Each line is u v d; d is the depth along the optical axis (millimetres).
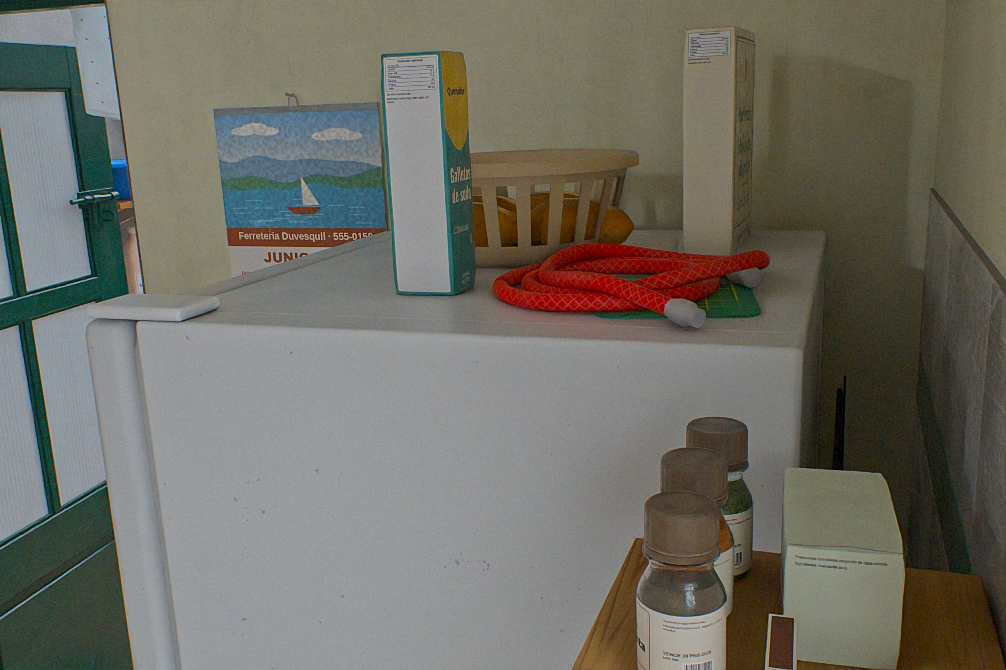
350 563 821
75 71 2633
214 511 856
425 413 762
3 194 2402
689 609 485
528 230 994
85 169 2679
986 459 635
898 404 1277
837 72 1207
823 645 519
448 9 1351
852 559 504
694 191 1036
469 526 774
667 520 480
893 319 1254
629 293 754
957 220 907
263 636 872
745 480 689
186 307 829
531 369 724
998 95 694
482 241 1052
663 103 1284
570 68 1315
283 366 796
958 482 779
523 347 721
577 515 740
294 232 1506
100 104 2310
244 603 870
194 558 877
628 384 701
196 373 827
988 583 606
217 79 1498
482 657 799
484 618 790
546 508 747
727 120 1007
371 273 1027
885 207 1226
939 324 991
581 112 1324
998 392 598
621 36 1282
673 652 490
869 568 503
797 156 1245
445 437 762
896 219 1225
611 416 711
